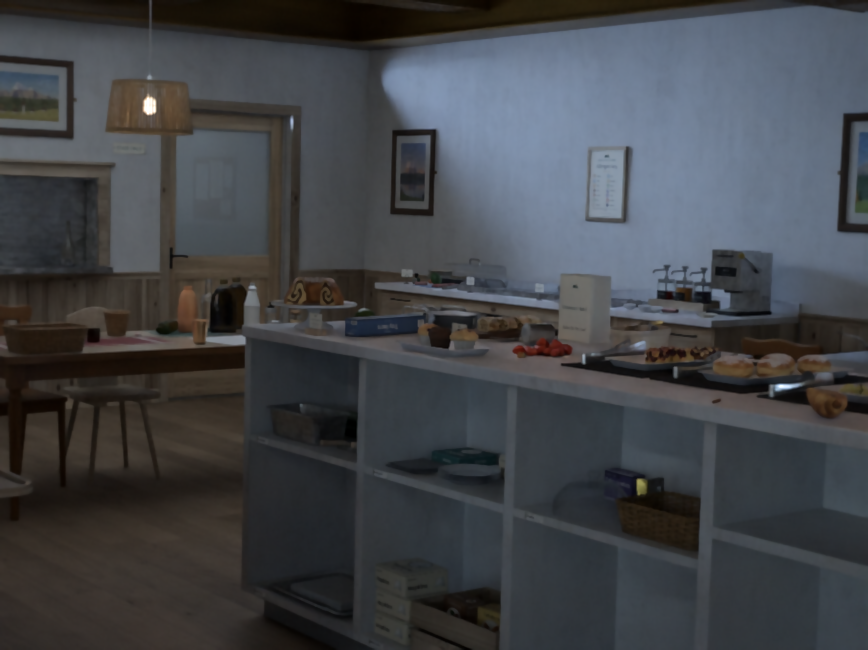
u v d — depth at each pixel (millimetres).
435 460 4760
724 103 8501
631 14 8588
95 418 7513
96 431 7507
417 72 10772
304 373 5352
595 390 3812
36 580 5705
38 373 6702
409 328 5065
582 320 4905
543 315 8766
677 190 8807
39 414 9742
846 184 7842
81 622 5177
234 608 5393
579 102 9444
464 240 10409
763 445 3630
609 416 4314
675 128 8804
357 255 11338
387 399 4717
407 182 10895
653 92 8935
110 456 8316
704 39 8604
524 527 4148
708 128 8601
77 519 6748
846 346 7876
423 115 10733
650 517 3751
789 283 8177
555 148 9635
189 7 9973
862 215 7776
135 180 10158
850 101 7824
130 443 8747
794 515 3687
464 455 4706
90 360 6782
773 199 8245
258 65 10666
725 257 8045
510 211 10009
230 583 5730
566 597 4272
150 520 6764
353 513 5472
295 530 5389
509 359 4361
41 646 4902
